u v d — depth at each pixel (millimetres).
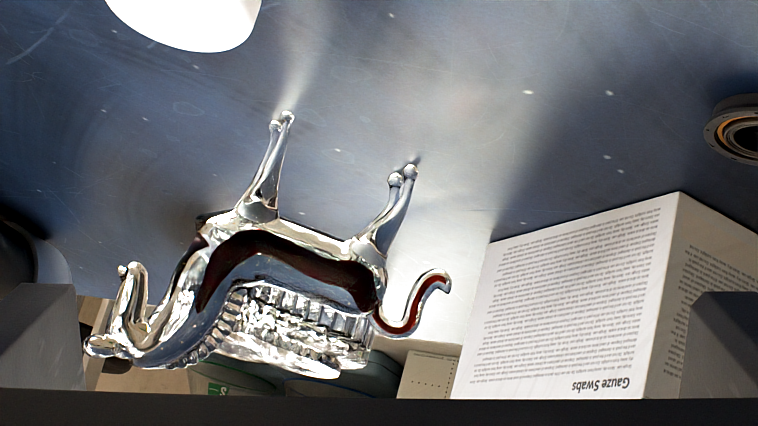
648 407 79
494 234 457
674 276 361
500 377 419
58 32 381
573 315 394
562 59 312
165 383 2594
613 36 293
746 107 296
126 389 2639
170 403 79
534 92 335
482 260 491
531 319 417
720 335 129
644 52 297
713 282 370
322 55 348
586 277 397
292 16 329
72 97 435
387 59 340
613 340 369
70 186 548
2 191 590
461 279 524
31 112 463
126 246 627
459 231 464
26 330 125
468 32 312
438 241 482
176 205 531
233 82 384
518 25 301
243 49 358
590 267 397
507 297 437
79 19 367
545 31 300
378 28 323
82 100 435
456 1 298
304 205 484
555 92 331
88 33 376
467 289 536
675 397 352
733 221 381
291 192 472
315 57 351
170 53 375
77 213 590
